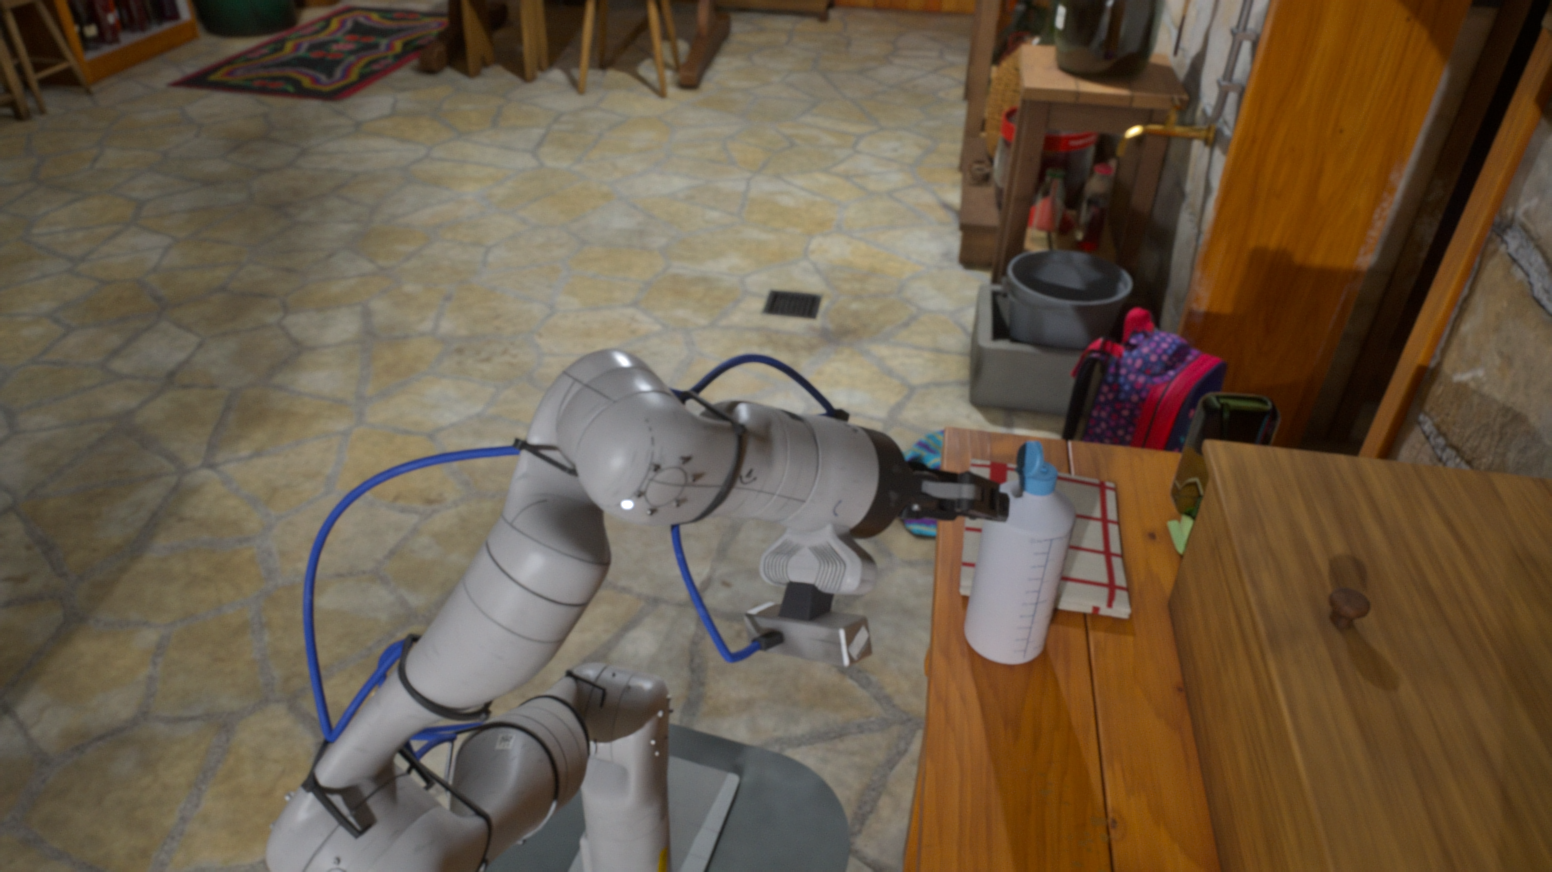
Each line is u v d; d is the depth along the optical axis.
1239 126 2.079
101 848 1.585
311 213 3.503
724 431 0.569
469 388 2.644
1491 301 1.116
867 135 4.212
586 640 1.949
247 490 2.295
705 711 1.818
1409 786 0.590
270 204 3.559
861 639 0.640
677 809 1.301
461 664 0.585
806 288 3.118
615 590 2.059
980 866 0.746
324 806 0.611
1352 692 0.645
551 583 0.569
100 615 1.981
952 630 0.934
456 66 4.889
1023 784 0.803
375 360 2.746
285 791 1.672
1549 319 1.015
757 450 0.595
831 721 1.806
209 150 3.961
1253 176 2.116
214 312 2.941
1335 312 2.243
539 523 0.573
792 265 3.243
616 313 2.974
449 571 2.095
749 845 1.273
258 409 2.551
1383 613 0.702
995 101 3.424
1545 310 1.022
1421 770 0.599
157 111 4.312
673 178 3.807
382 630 1.961
